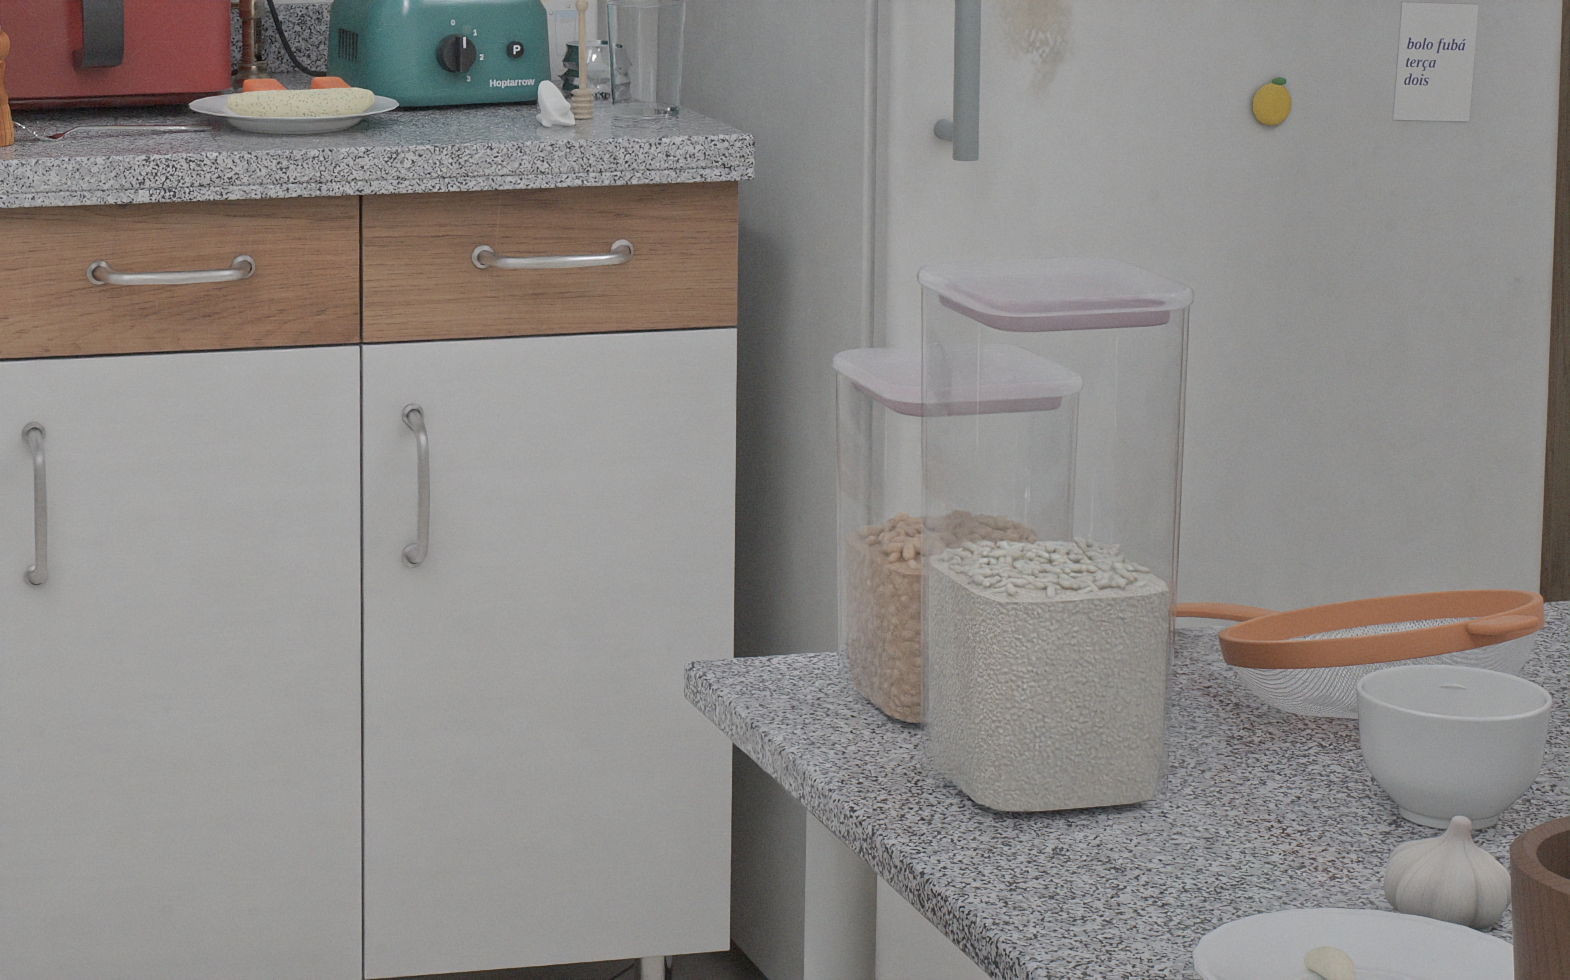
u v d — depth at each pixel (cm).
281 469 310.1
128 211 305.1
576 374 314.0
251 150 304.0
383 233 309.4
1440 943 142.5
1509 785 159.1
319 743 313.6
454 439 312.7
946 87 301.2
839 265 314.8
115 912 312.0
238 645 311.2
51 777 309.6
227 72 325.2
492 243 311.2
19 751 308.8
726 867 322.0
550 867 318.9
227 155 303.0
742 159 311.4
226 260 307.1
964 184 302.5
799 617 327.9
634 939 321.2
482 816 317.2
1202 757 172.4
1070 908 151.8
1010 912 151.4
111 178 301.4
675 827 320.6
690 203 314.1
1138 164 305.2
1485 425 314.2
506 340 312.5
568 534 315.6
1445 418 313.4
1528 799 165.1
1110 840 160.5
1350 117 308.4
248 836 313.4
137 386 307.0
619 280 313.7
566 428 314.4
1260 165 307.3
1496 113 310.9
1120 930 149.1
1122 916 150.7
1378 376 311.7
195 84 323.5
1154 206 306.0
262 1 349.3
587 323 313.7
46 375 305.4
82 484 307.1
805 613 326.2
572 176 308.8
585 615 316.7
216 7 323.4
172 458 308.2
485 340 312.2
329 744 313.8
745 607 343.2
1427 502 314.0
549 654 316.5
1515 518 315.8
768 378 334.7
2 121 307.5
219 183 303.2
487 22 329.0
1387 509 313.3
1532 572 316.7
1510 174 311.8
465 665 315.2
